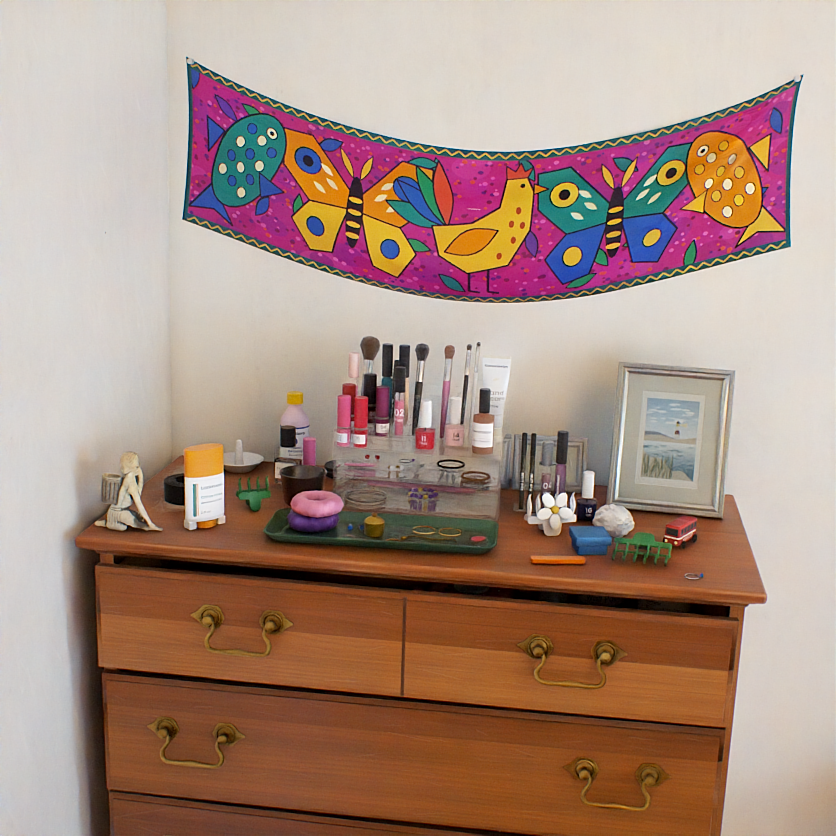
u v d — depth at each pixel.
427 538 1.769
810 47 1.897
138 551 1.732
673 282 2.010
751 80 1.921
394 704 1.728
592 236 1.987
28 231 1.591
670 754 1.683
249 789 1.791
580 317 2.046
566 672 1.664
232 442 2.186
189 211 2.099
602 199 1.994
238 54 2.028
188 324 2.147
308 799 1.780
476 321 2.072
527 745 1.710
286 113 2.035
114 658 1.760
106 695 1.792
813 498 2.058
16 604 1.626
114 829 1.849
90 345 1.814
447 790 1.744
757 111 1.924
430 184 2.020
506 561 1.703
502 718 1.706
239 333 2.138
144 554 1.763
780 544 2.084
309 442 2.006
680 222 1.980
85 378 1.804
